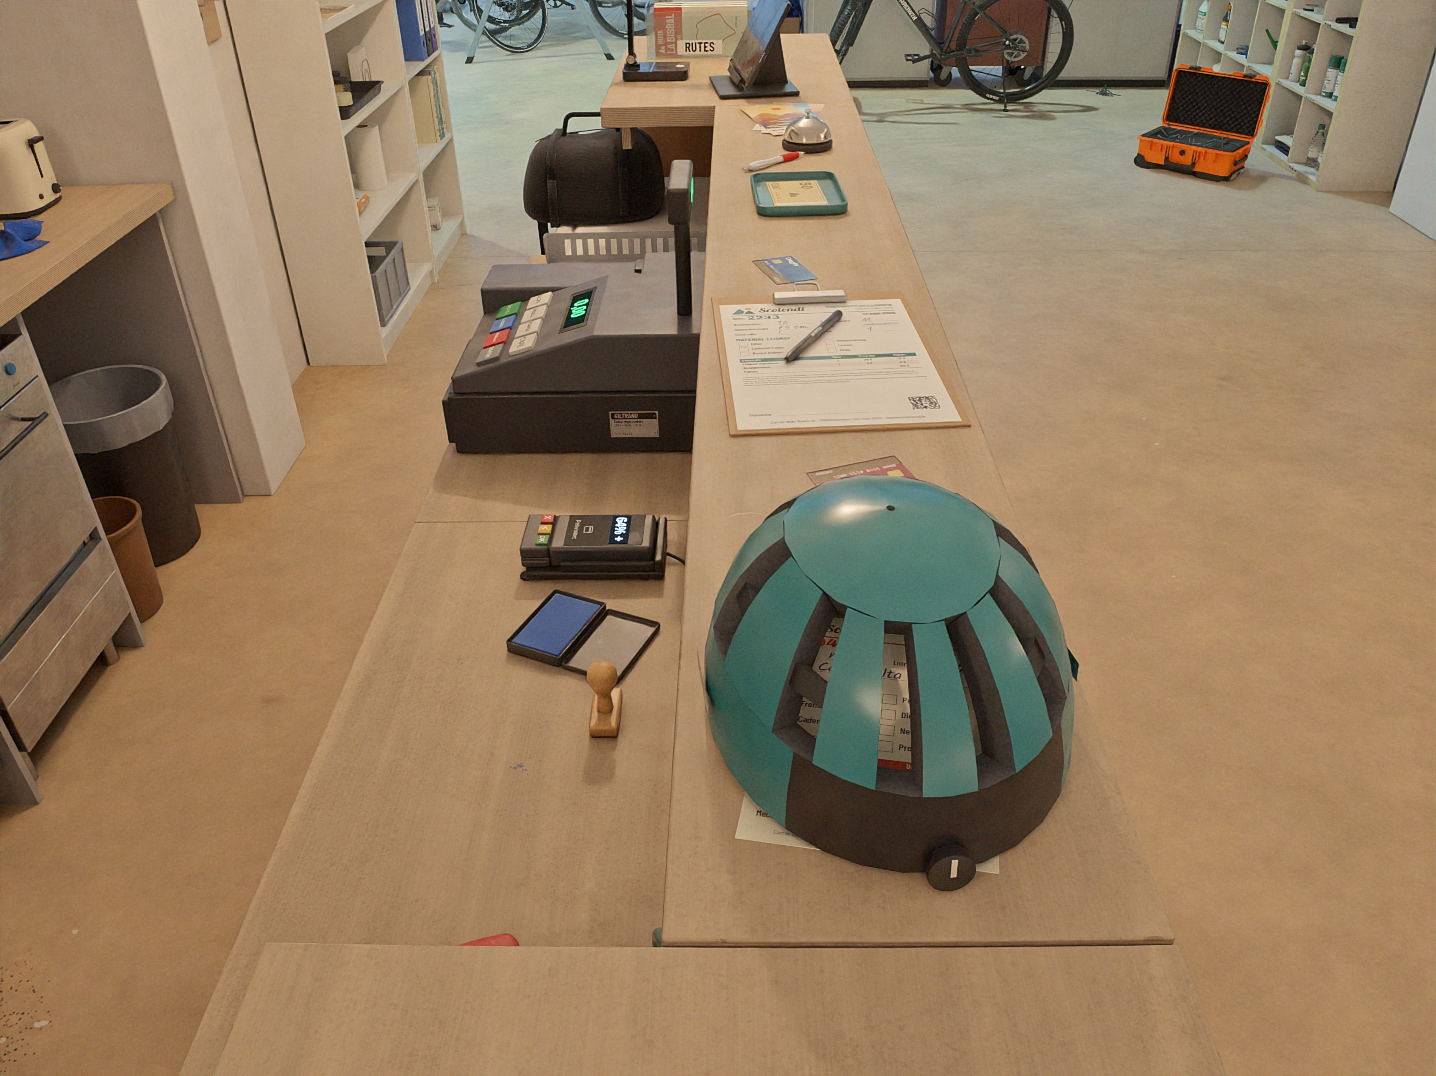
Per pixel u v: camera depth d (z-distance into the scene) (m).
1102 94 7.156
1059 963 0.552
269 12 3.229
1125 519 2.979
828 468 0.961
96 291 2.772
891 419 1.027
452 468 1.602
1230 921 1.913
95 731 2.363
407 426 3.495
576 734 1.145
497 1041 0.523
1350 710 2.345
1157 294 4.296
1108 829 0.624
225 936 1.926
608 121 2.114
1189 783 2.185
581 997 0.542
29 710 2.144
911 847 0.586
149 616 2.687
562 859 1.010
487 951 0.565
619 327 1.544
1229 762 2.229
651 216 2.560
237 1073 0.510
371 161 4.021
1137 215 5.097
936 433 1.011
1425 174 4.829
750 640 0.632
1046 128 6.437
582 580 1.369
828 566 0.619
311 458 3.337
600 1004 0.539
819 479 0.948
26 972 1.864
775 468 0.964
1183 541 2.887
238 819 2.152
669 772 1.098
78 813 2.167
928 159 5.914
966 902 0.585
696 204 2.657
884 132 6.399
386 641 1.276
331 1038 0.525
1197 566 2.794
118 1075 1.708
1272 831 2.078
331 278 3.700
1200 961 1.849
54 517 2.233
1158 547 2.867
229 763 2.279
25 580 2.137
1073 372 3.731
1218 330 4.004
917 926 0.573
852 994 0.541
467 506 1.516
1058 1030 0.522
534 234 5.005
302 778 2.242
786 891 0.594
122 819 2.154
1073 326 4.049
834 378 1.101
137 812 2.169
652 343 1.530
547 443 1.616
